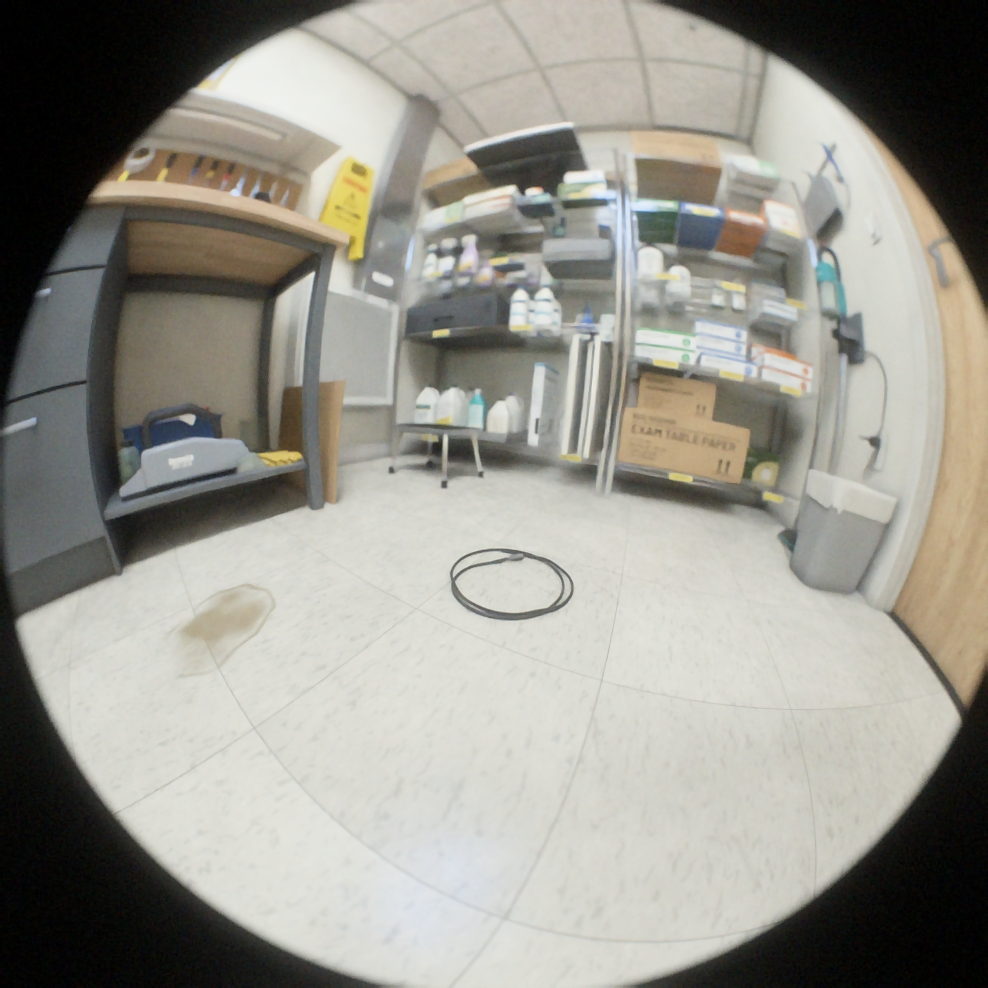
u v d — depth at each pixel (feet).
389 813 0.451
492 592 1.658
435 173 3.631
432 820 0.459
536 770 0.661
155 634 0.637
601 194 2.807
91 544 0.563
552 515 3.031
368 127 2.105
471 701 0.928
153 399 1.539
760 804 0.335
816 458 2.544
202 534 1.633
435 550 2.086
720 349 3.205
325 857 0.243
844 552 1.356
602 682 1.040
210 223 0.777
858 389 1.581
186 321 1.627
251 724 0.559
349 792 0.480
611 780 0.604
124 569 0.843
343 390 2.545
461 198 4.222
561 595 1.638
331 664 0.963
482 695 0.962
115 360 0.927
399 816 0.450
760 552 2.314
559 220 3.742
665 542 2.518
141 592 0.793
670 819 0.418
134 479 0.953
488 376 5.850
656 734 0.758
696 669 1.052
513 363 5.558
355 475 3.902
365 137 2.222
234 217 0.926
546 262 3.651
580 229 4.253
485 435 4.551
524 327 3.797
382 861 0.293
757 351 2.945
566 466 5.572
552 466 5.694
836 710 0.524
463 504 3.131
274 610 1.164
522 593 1.672
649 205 2.548
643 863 0.293
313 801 0.404
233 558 1.476
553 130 2.195
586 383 3.795
